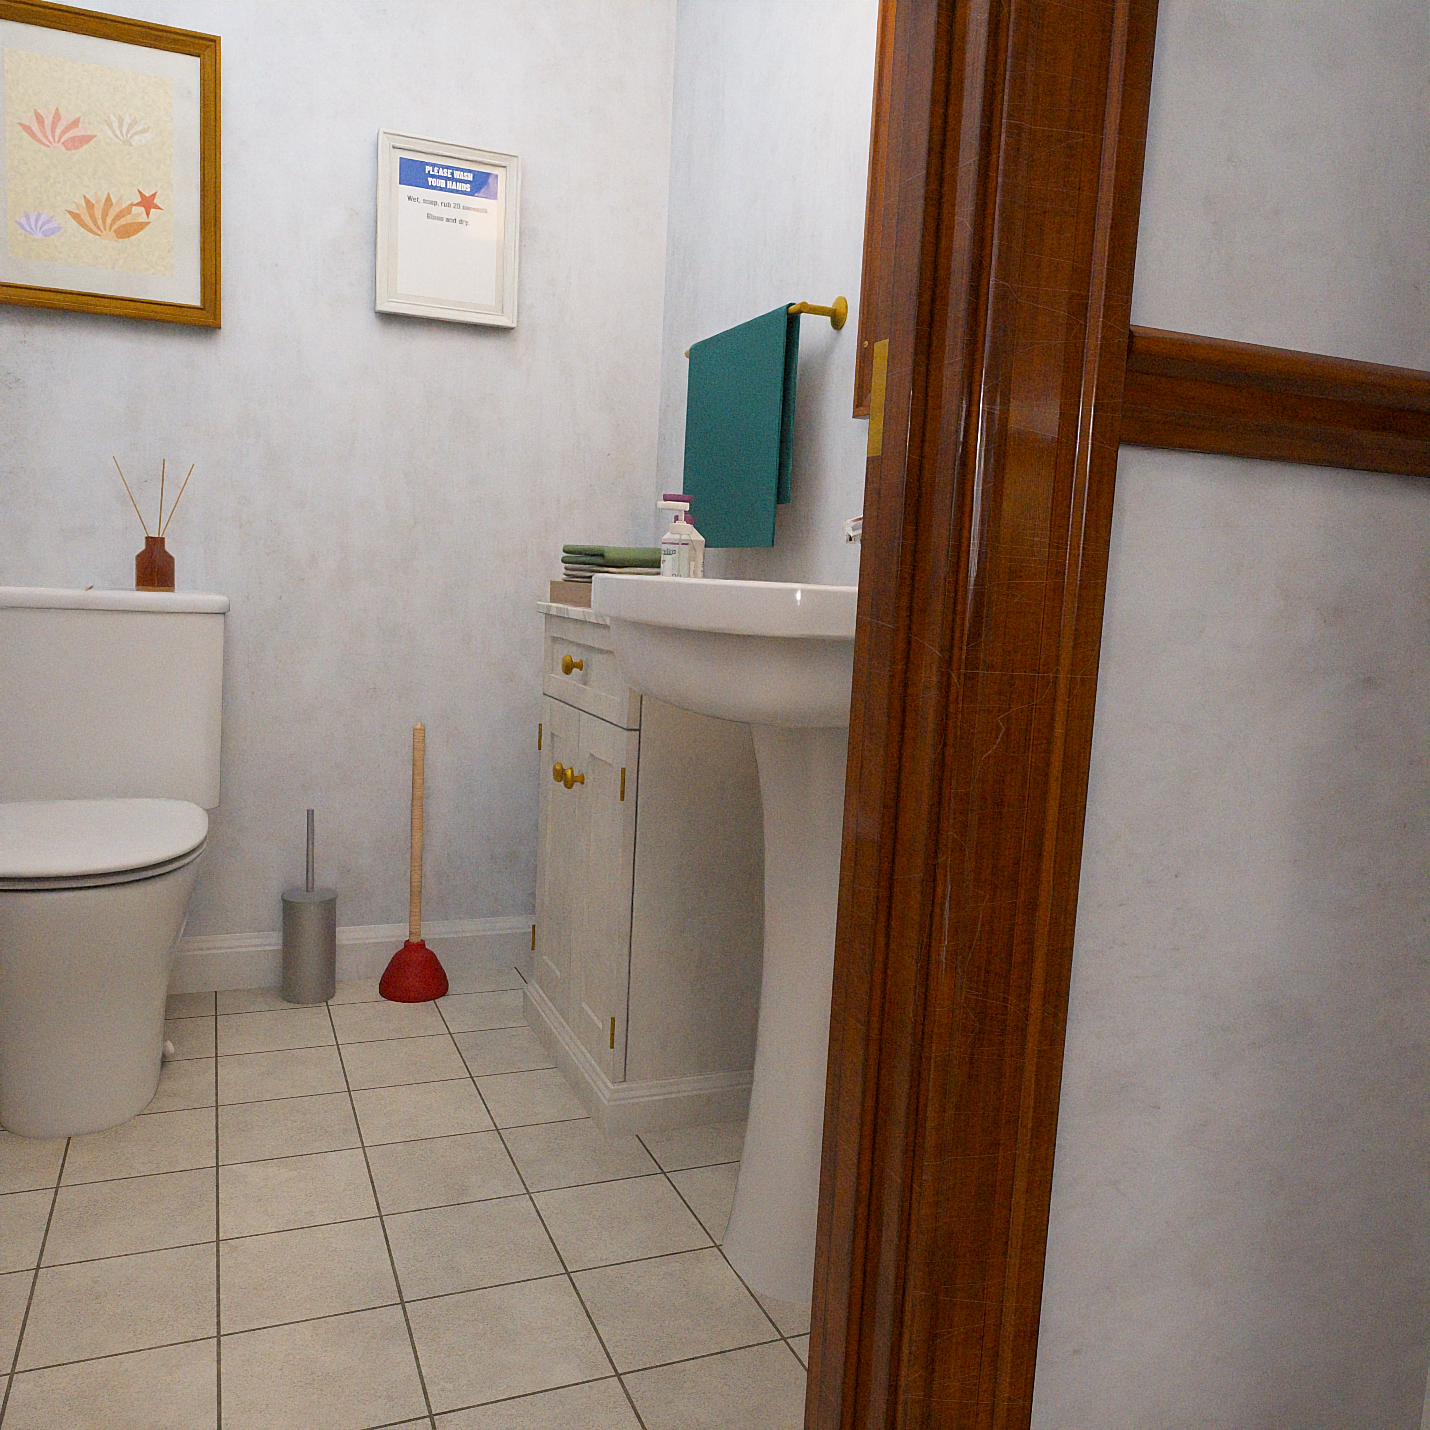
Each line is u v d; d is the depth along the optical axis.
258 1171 1.690
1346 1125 0.871
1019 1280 0.742
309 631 2.363
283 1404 1.230
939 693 0.689
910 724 0.717
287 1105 1.896
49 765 2.035
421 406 2.386
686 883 1.850
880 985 0.743
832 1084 0.807
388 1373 1.285
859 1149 0.753
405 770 2.470
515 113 2.380
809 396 1.924
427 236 2.326
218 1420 1.203
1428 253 0.788
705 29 2.328
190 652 2.090
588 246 2.469
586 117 2.433
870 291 1.702
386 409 2.362
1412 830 0.856
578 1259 1.514
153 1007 1.829
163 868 1.695
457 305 2.365
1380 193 0.766
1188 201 0.710
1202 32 0.698
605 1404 1.254
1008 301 0.657
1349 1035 0.860
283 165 2.236
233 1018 2.237
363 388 2.341
